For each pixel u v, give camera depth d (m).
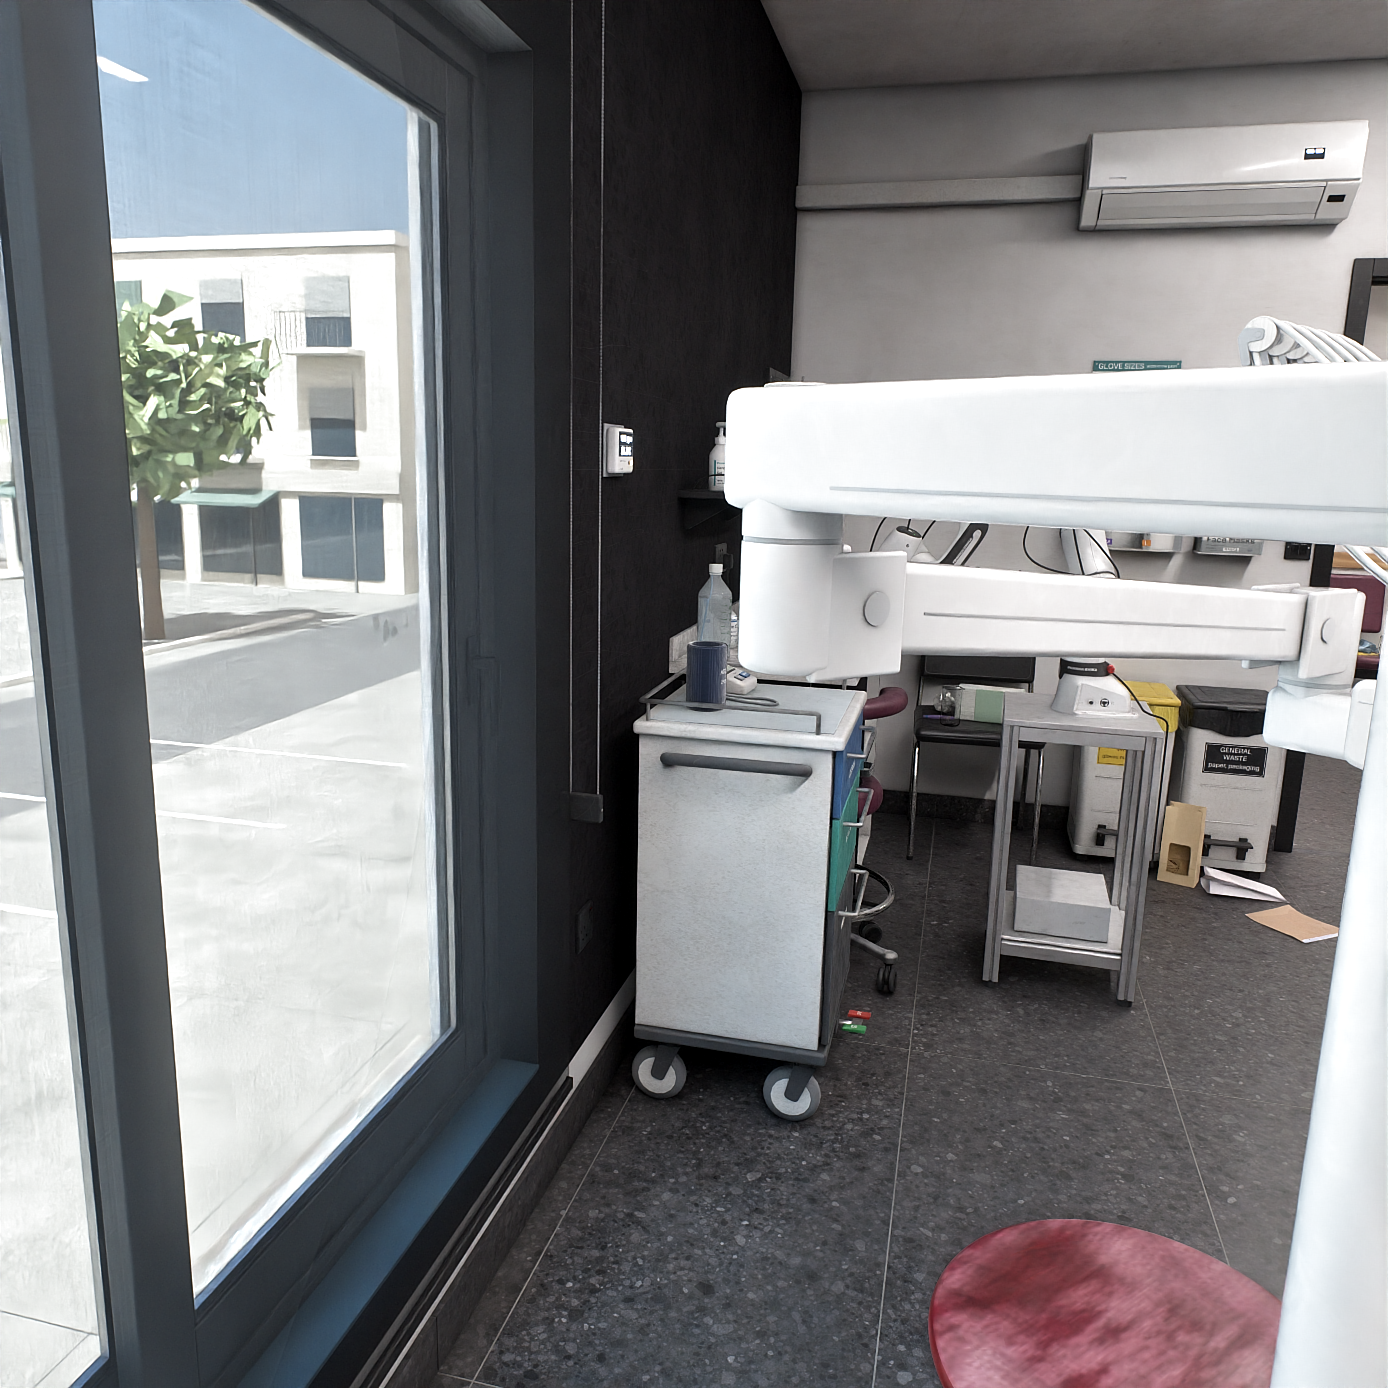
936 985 3.031
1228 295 3.874
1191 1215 2.114
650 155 2.354
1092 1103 2.481
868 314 4.185
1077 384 0.576
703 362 2.934
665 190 2.480
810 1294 1.890
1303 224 3.770
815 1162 2.248
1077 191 3.873
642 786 2.287
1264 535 0.524
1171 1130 2.386
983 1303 1.309
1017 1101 2.482
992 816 4.420
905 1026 2.804
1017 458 0.604
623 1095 2.470
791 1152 2.279
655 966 2.359
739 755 2.221
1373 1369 0.444
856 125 4.069
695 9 2.613
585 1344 1.772
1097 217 3.831
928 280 4.109
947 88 3.971
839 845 2.245
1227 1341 1.261
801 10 3.358
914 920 3.463
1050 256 3.992
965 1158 2.272
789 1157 2.262
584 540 2.123
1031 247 4.001
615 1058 2.551
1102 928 2.969
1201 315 3.907
